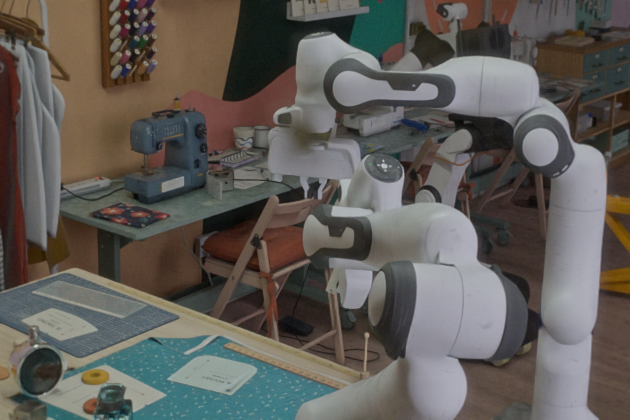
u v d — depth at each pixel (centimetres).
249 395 229.7
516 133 210.5
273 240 444.7
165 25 469.1
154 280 491.9
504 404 441.8
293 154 5.9
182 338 255.9
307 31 549.2
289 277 524.4
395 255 155.8
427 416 143.8
